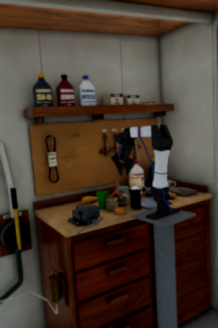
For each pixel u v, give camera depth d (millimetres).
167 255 1536
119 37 2190
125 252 1721
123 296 1704
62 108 1805
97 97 2138
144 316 1843
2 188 1844
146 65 2341
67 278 1584
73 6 1421
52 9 1567
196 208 2014
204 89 2067
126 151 1707
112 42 2162
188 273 2024
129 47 2243
